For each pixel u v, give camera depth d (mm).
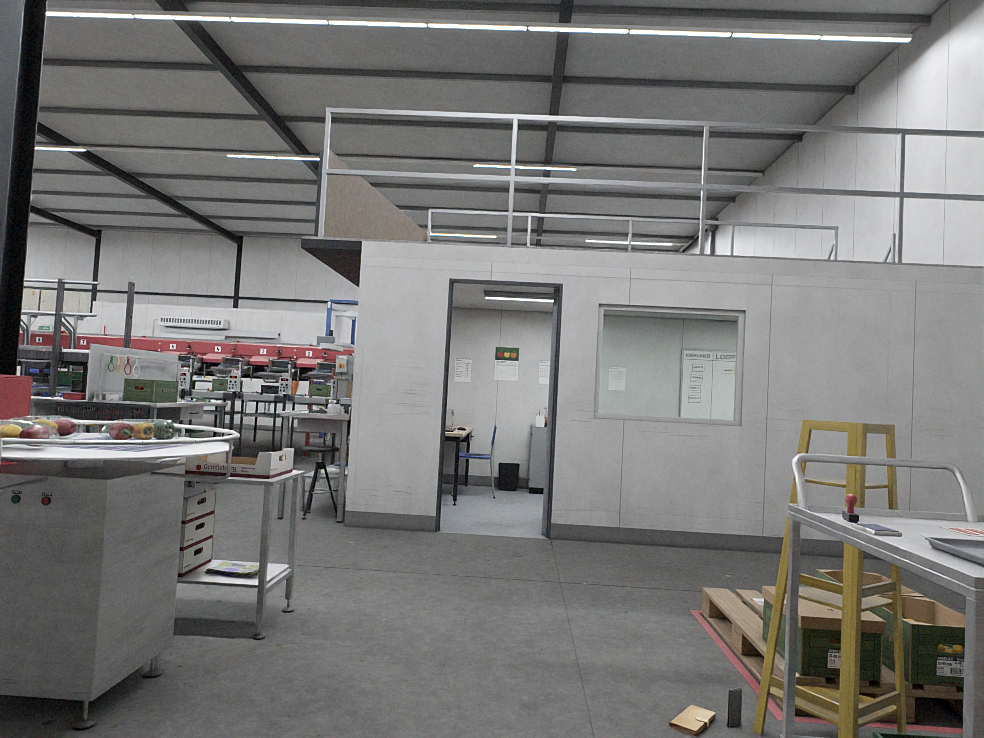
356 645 2992
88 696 2139
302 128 12768
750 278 5538
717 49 9172
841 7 8078
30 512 2172
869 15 8175
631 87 10405
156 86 11278
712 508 5470
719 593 3625
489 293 7135
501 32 9036
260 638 3000
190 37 9017
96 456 2044
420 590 3878
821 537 5425
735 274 5544
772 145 12372
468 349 8619
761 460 5472
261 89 11177
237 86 10428
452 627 3290
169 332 16842
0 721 2181
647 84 10116
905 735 1641
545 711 2456
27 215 6021
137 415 5872
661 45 9146
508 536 5523
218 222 20638
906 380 5455
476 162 13161
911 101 8470
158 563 2497
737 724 2428
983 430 5414
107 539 2175
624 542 5484
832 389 5474
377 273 5664
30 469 2295
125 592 2293
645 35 8920
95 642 2146
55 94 11821
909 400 5447
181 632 3035
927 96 8130
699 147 12653
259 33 9397
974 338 5448
